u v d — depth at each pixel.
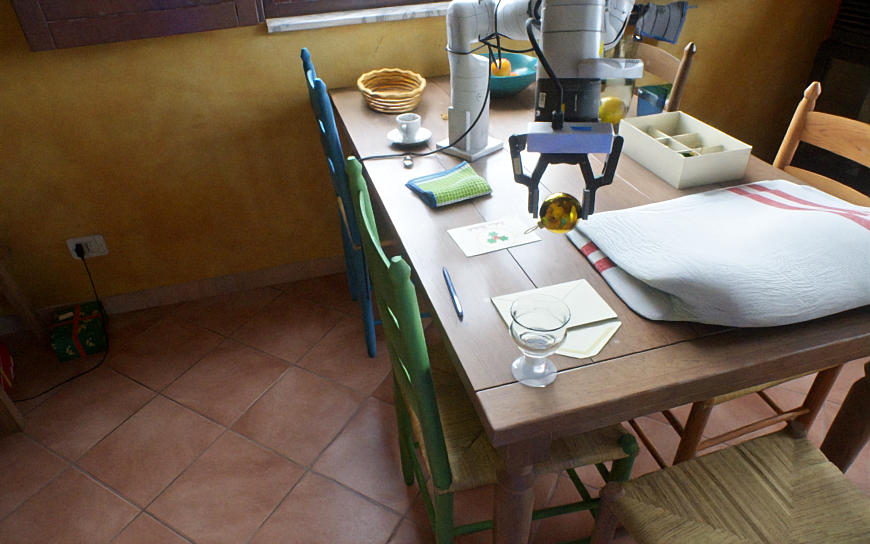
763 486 0.968
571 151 0.618
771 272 0.846
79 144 1.833
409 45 1.945
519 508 0.901
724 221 1.058
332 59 1.902
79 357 1.981
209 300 2.231
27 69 1.685
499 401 0.742
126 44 1.718
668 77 1.660
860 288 0.835
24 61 1.672
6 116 1.736
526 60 1.820
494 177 1.292
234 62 1.826
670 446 1.582
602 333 0.841
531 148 0.623
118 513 1.478
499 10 1.097
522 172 0.704
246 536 1.412
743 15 2.224
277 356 1.951
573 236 1.052
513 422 0.713
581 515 1.423
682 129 1.396
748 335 0.826
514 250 1.039
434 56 1.988
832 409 1.666
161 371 1.911
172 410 1.765
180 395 1.817
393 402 1.759
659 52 1.686
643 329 0.847
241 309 2.176
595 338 0.833
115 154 1.879
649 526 0.914
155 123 1.861
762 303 0.799
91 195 1.930
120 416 1.753
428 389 0.844
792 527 0.911
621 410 0.753
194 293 2.228
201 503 1.493
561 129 0.611
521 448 0.808
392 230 1.159
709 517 0.928
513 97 1.751
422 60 1.984
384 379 1.842
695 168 1.191
